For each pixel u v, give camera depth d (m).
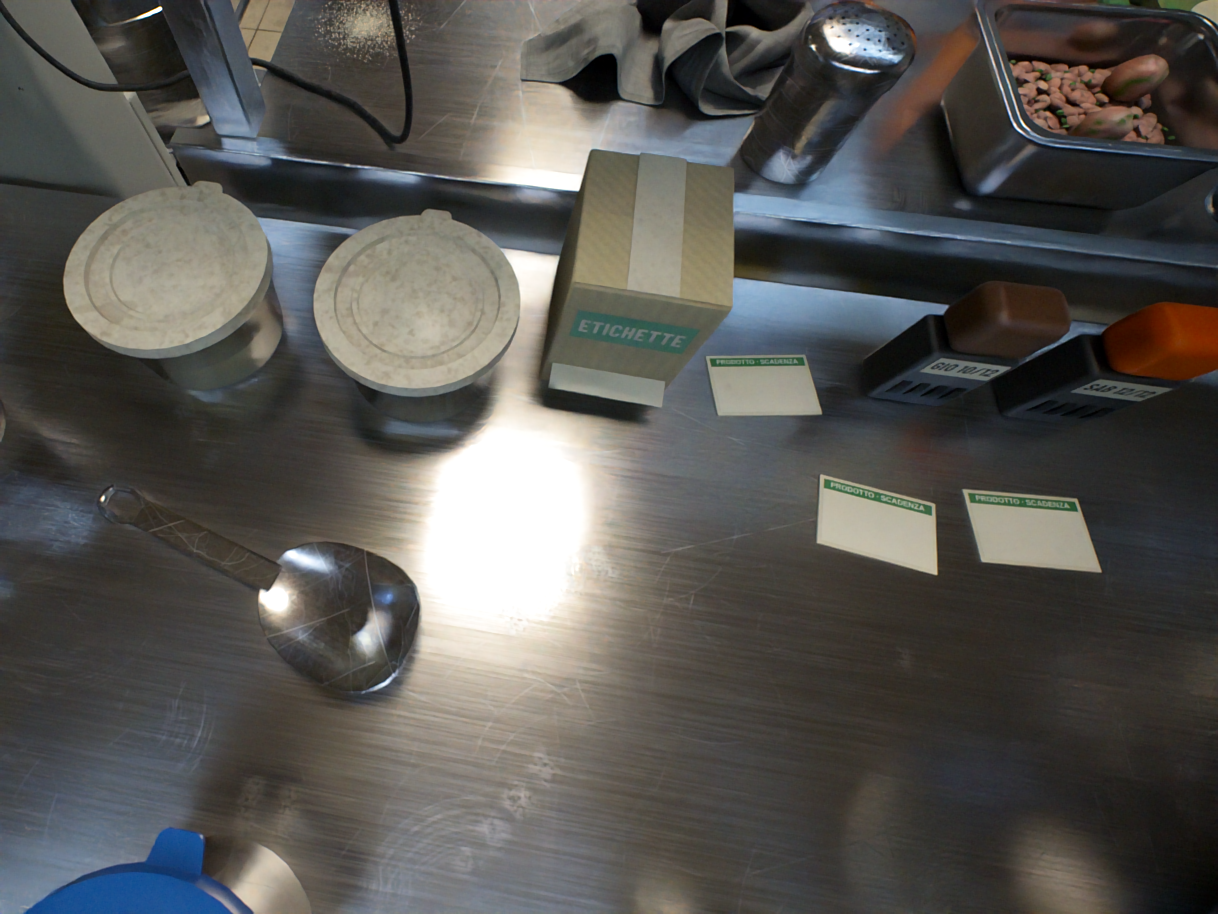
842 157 0.429
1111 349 0.265
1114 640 0.271
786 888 0.235
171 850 0.182
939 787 0.248
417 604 0.248
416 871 0.238
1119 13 0.390
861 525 0.291
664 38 0.443
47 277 0.354
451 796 0.248
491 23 0.489
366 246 0.285
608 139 0.437
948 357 0.274
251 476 0.304
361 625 0.264
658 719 0.259
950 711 0.260
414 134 0.440
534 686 0.265
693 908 0.233
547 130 0.441
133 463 0.307
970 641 0.271
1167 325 0.246
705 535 0.291
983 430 0.312
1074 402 0.291
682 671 0.267
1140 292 0.339
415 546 0.289
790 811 0.245
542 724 0.259
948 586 0.281
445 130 0.441
